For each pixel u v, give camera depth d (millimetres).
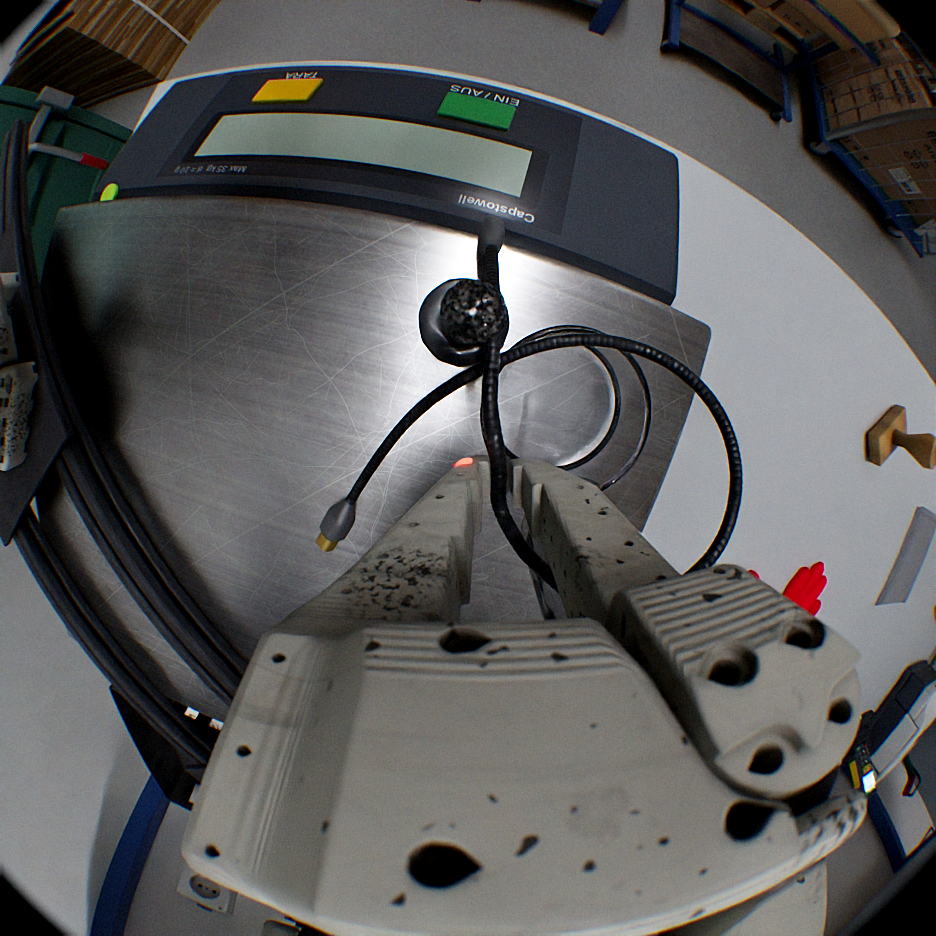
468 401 153
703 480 243
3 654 326
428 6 712
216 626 183
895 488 253
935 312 936
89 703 396
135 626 186
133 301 136
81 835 165
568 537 69
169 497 162
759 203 189
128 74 566
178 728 197
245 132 138
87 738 334
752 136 826
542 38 761
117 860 159
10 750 184
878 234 873
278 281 138
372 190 145
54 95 251
